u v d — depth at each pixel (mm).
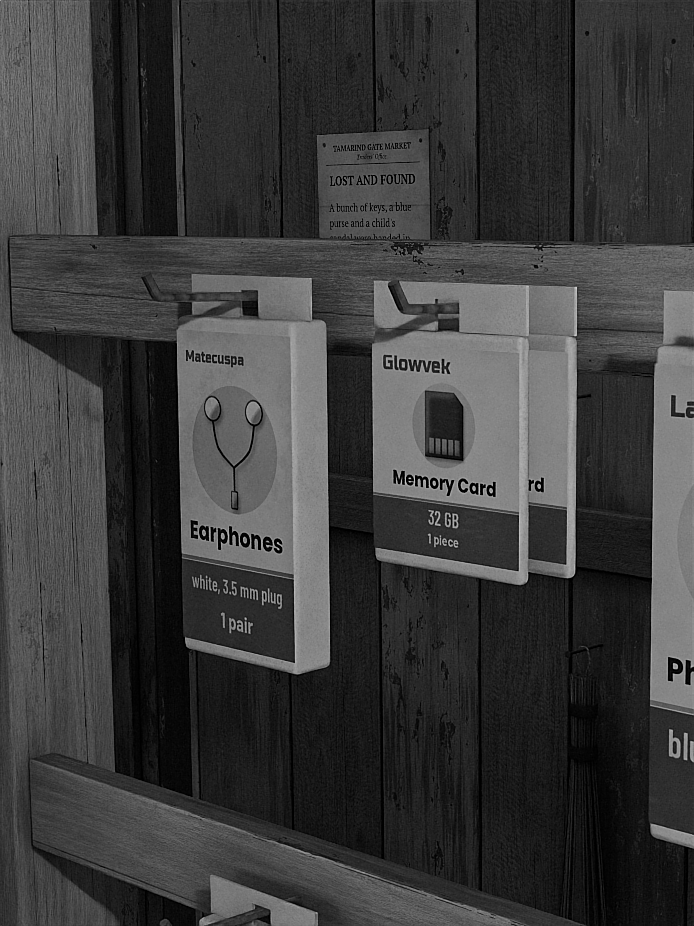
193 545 855
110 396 3024
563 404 709
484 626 2545
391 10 2537
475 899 815
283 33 2685
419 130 2524
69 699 1050
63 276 957
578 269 730
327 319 828
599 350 727
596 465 2385
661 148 2263
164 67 2874
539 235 2404
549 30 2357
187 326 842
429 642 2619
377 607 2682
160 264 903
